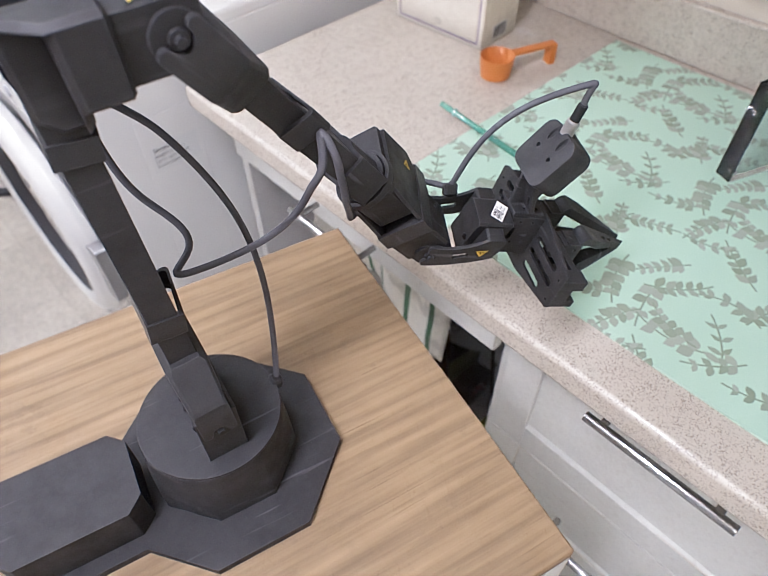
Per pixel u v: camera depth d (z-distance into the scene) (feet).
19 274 6.361
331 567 1.763
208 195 3.901
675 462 1.891
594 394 2.006
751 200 2.561
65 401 2.116
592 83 1.527
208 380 1.490
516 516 1.857
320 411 2.055
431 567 1.762
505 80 3.181
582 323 2.157
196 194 3.829
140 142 3.361
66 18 0.801
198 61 0.917
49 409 2.096
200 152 3.672
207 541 1.782
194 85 0.938
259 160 3.356
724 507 1.839
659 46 3.323
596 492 2.631
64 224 3.779
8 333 5.872
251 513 1.834
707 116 2.952
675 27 3.210
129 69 0.892
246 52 1.000
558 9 3.645
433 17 3.453
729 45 3.066
